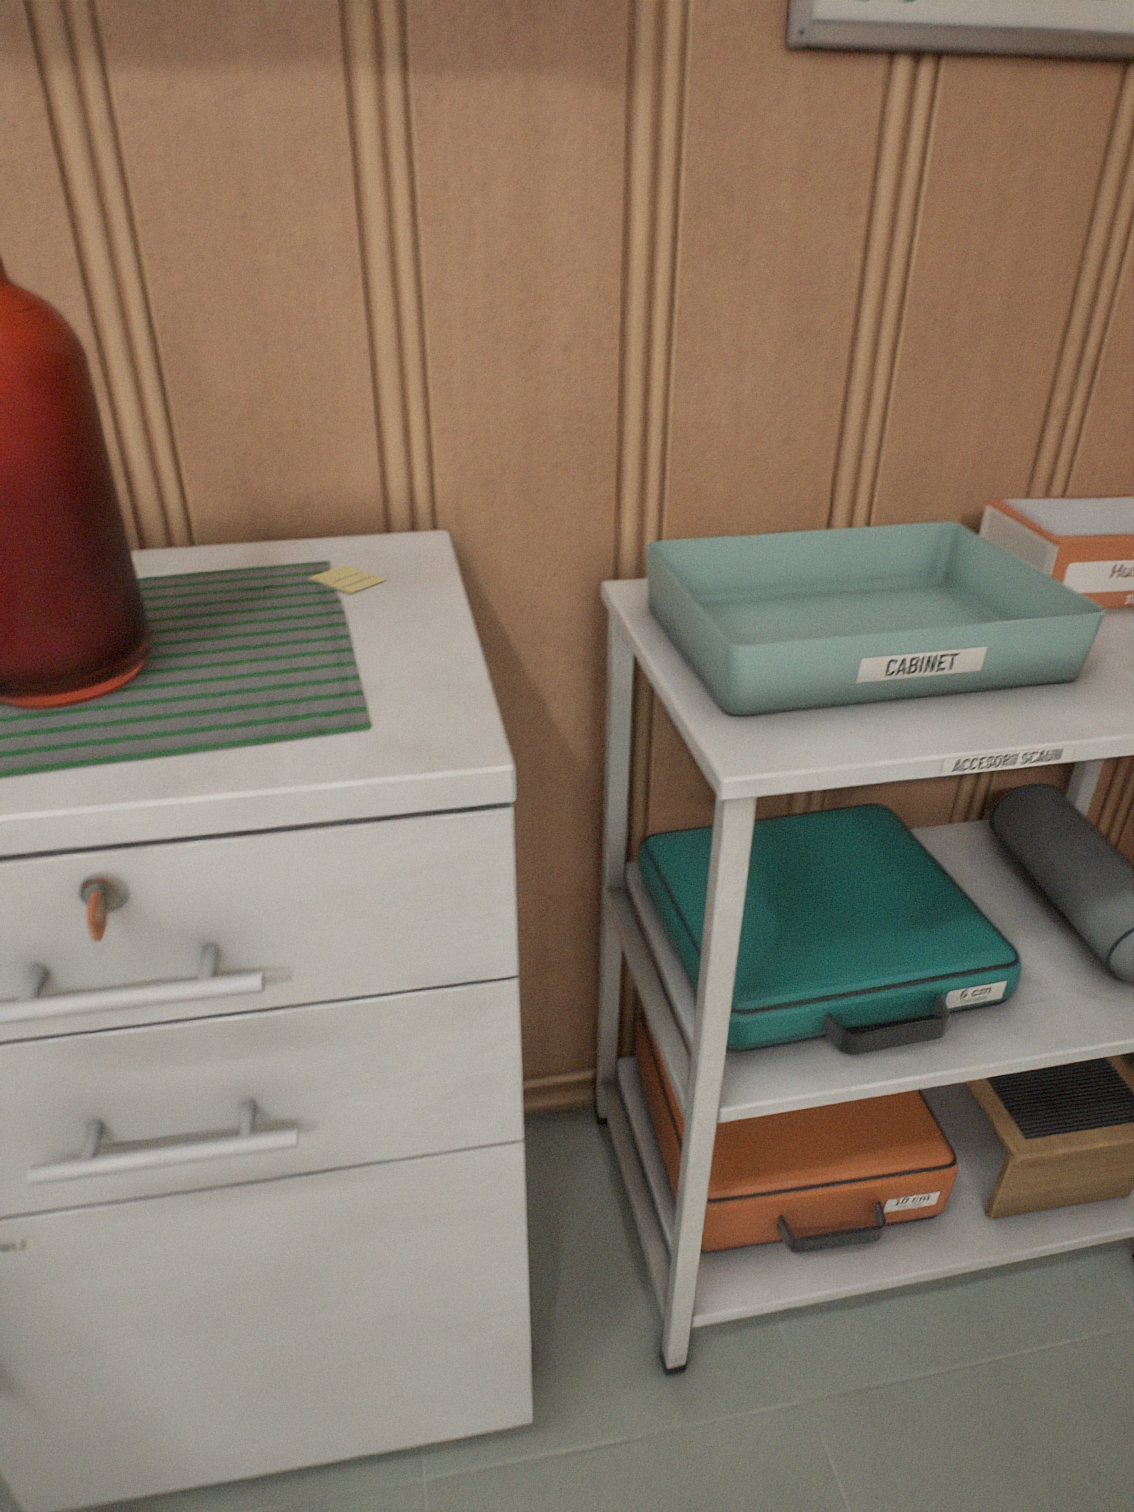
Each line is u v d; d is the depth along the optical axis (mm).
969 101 814
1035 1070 1104
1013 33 784
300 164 753
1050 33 789
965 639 715
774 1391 1030
